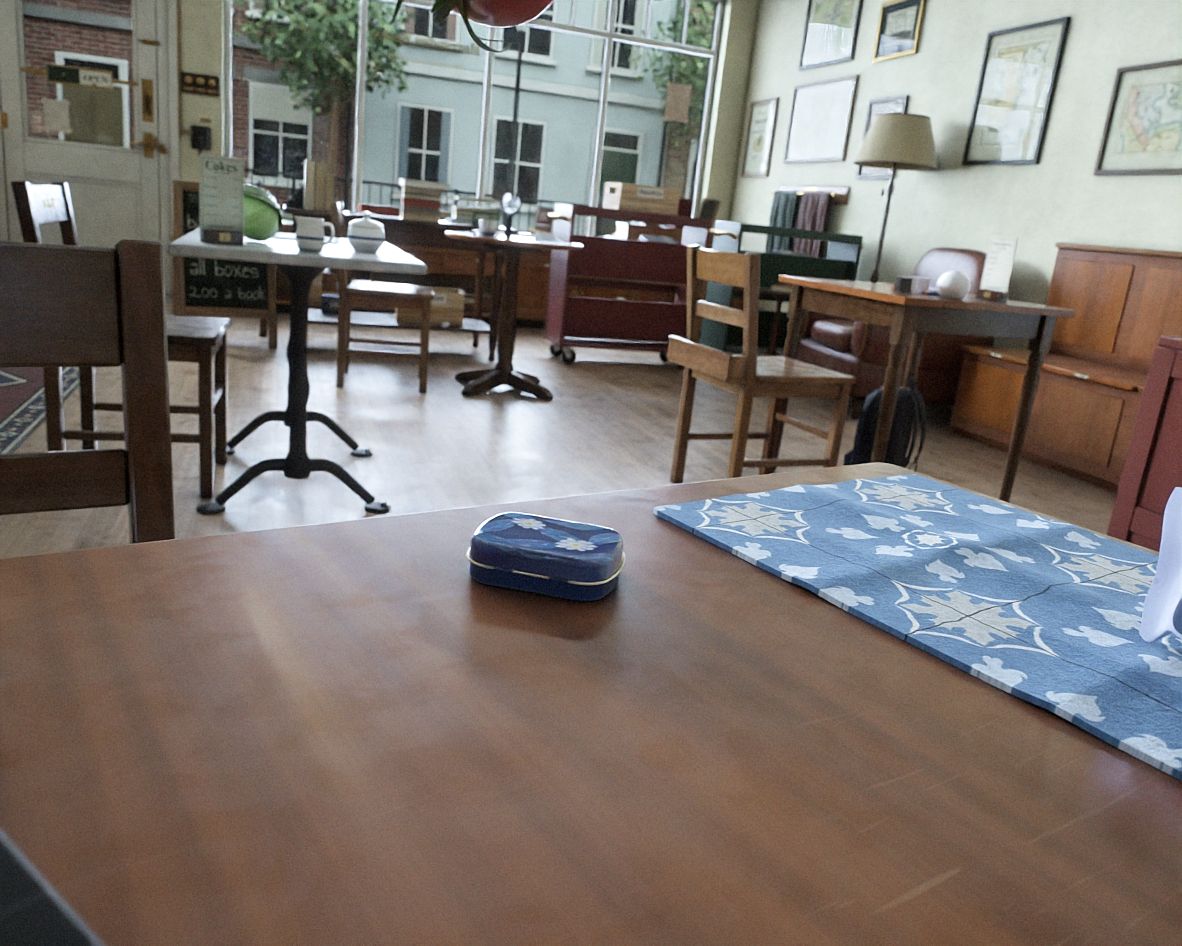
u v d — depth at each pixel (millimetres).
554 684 282
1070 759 271
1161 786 262
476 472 3088
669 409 4470
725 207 7866
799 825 227
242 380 4122
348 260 2245
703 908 196
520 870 202
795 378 2845
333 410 3742
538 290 6866
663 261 5542
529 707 268
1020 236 4799
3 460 739
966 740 275
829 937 192
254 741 238
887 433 2901
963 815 238
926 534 450
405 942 179
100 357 765
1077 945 197
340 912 185
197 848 198
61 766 220
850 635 340
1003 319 2960
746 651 318
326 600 323
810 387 2903
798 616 352
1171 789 261
